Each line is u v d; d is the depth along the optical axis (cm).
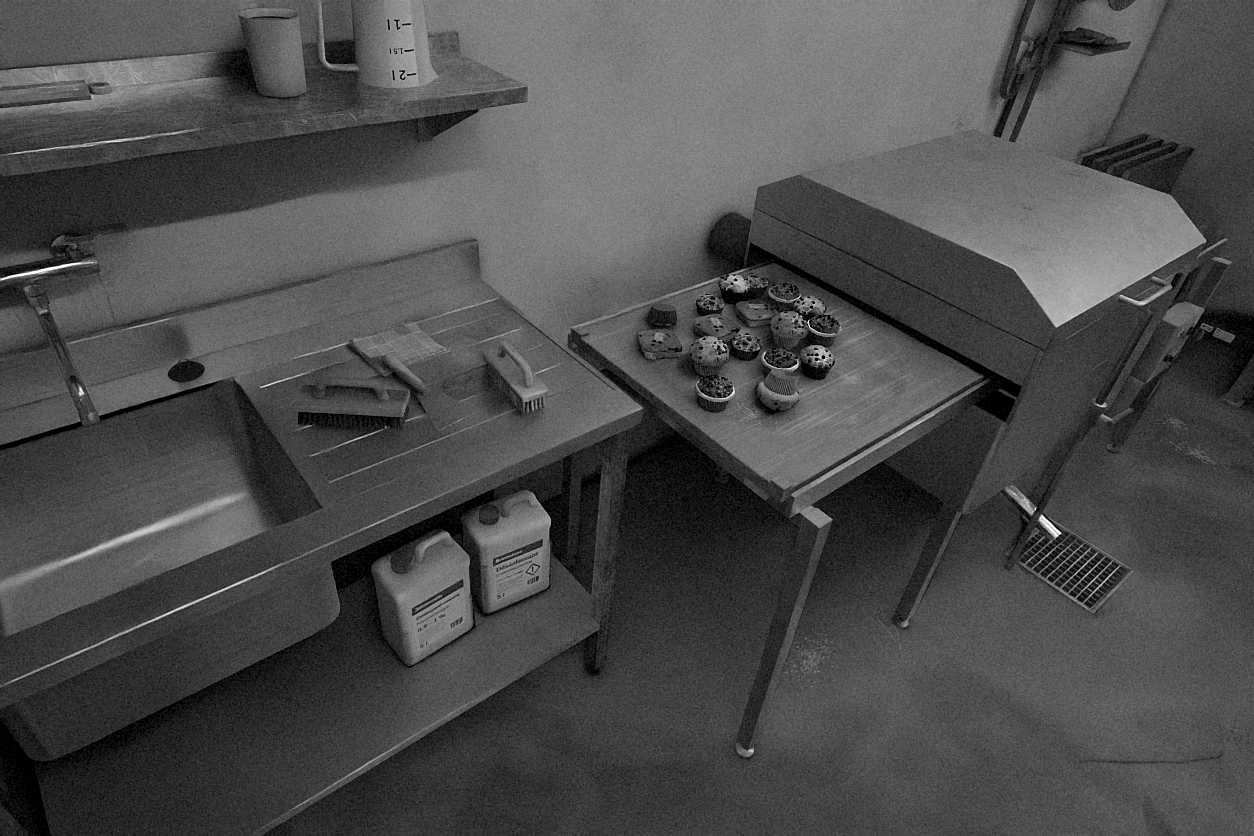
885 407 167.8
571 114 188.5
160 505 159.2
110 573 151.0
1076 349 182.3
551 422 150.9
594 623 196.5
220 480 165.0
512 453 142.8
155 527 159.9
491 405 154.3
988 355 177.7
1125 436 302.3
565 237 207.6
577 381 163.1
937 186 202.6
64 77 123.5
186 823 151.6
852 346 186.8
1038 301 165.0
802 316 182.1
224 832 150.9
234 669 134.2
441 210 179.5
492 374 160.3
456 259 186.5
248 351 161.7
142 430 148.7
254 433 157.3
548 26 172.7
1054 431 210.5
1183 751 206.1
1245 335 378.3
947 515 204.0
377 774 184.6
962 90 295.2
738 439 155.1
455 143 173.1
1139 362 235.8
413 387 155.1
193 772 159.4
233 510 166.5
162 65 130.9
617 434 159.5
